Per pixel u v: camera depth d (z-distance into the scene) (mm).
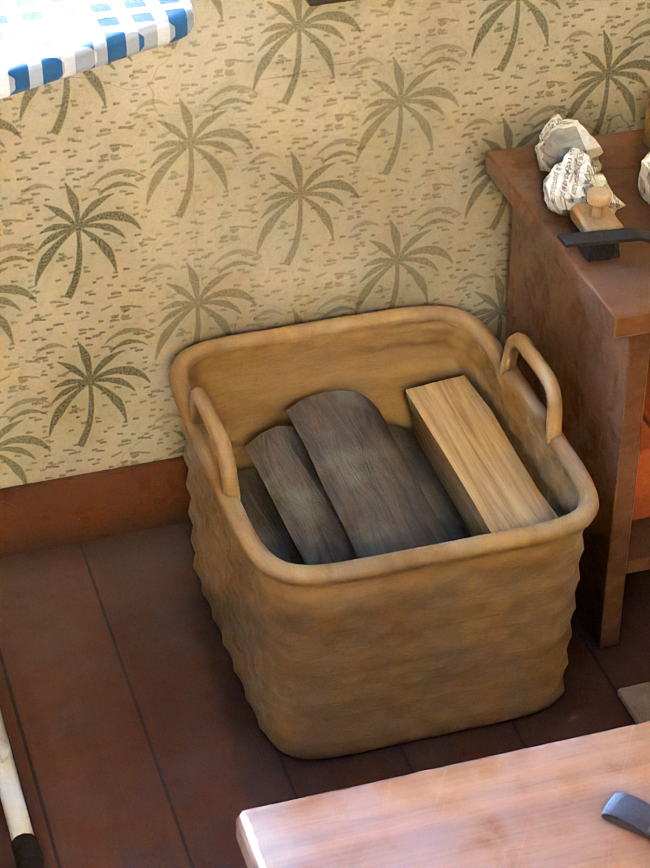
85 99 2308
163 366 2533
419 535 2293
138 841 2226
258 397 2539
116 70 2300
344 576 2150
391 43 2382
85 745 2342
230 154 2399
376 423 2472
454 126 2467
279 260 2498
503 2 2395
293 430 2501
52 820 2251
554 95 2484
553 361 2455
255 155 2410
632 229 2218
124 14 1845
